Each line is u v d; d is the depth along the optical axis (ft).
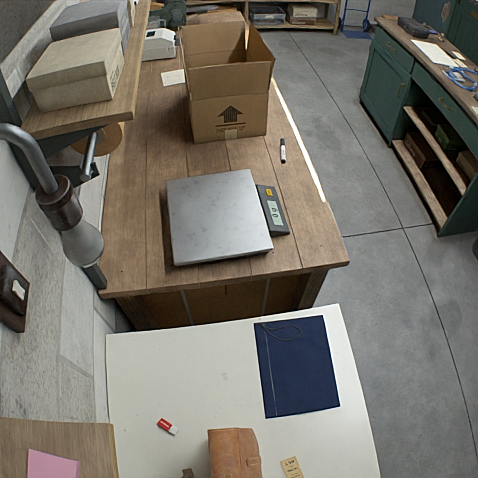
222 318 5.337
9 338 1.636
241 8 13.067
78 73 1.707
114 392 3.090
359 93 10.506
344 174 8.339
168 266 3.610
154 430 2.891
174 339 3.431
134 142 4.723
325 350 3.337
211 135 4.586
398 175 8.364
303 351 3.344
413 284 6.614
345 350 3.337
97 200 3.882
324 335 3.428
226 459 2.025
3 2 1.544
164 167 4.422
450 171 6.488
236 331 3.483
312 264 3.613
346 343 3.379
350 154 8.759
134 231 3.861
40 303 2.133
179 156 4.533
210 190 3.962
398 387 5.435
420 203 7.841
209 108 4.227
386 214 7.641
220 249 3.523
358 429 2.858
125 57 2.229
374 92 8.987
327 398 3.057
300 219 3.942
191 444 2.824
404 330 6.061
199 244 3.557
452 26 11.130
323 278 4.142
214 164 4.439
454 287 6.526
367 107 9.570
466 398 5.135
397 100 7.870
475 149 5.423
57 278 2.502
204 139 4.620
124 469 2.641
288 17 13.088
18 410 1.512
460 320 6.086
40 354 1.973
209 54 4.876
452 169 6.527
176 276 3.545
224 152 4.565
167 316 5.001
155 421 2.943
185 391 3.126
